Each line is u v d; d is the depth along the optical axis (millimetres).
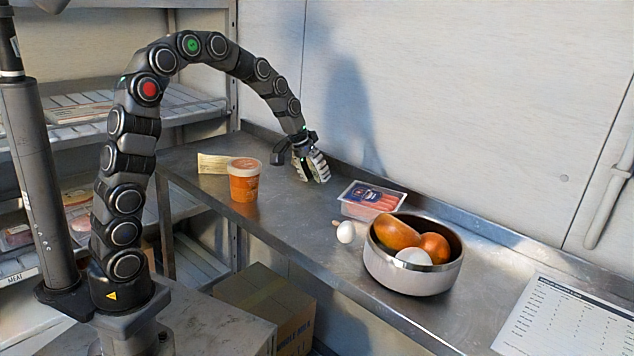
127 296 704
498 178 1007
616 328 786
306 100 1367
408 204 1172
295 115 886
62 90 1544
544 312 810
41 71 1486
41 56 1470
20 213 1503
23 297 1467
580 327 781
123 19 1626
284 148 887
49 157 640
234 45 759
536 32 866
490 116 978
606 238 885
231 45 754
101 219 653
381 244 960
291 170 1316
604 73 808
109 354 757
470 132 1022
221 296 1449
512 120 947
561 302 841
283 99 862
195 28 1671
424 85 1069
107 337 736
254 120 1580
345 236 948
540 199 954
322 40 1253
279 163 862
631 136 783
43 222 666
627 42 771
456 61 996
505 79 933
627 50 774
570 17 819
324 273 897
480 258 962
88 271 696
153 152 664
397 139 1171
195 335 915
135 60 652
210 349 885
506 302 833
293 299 1443
